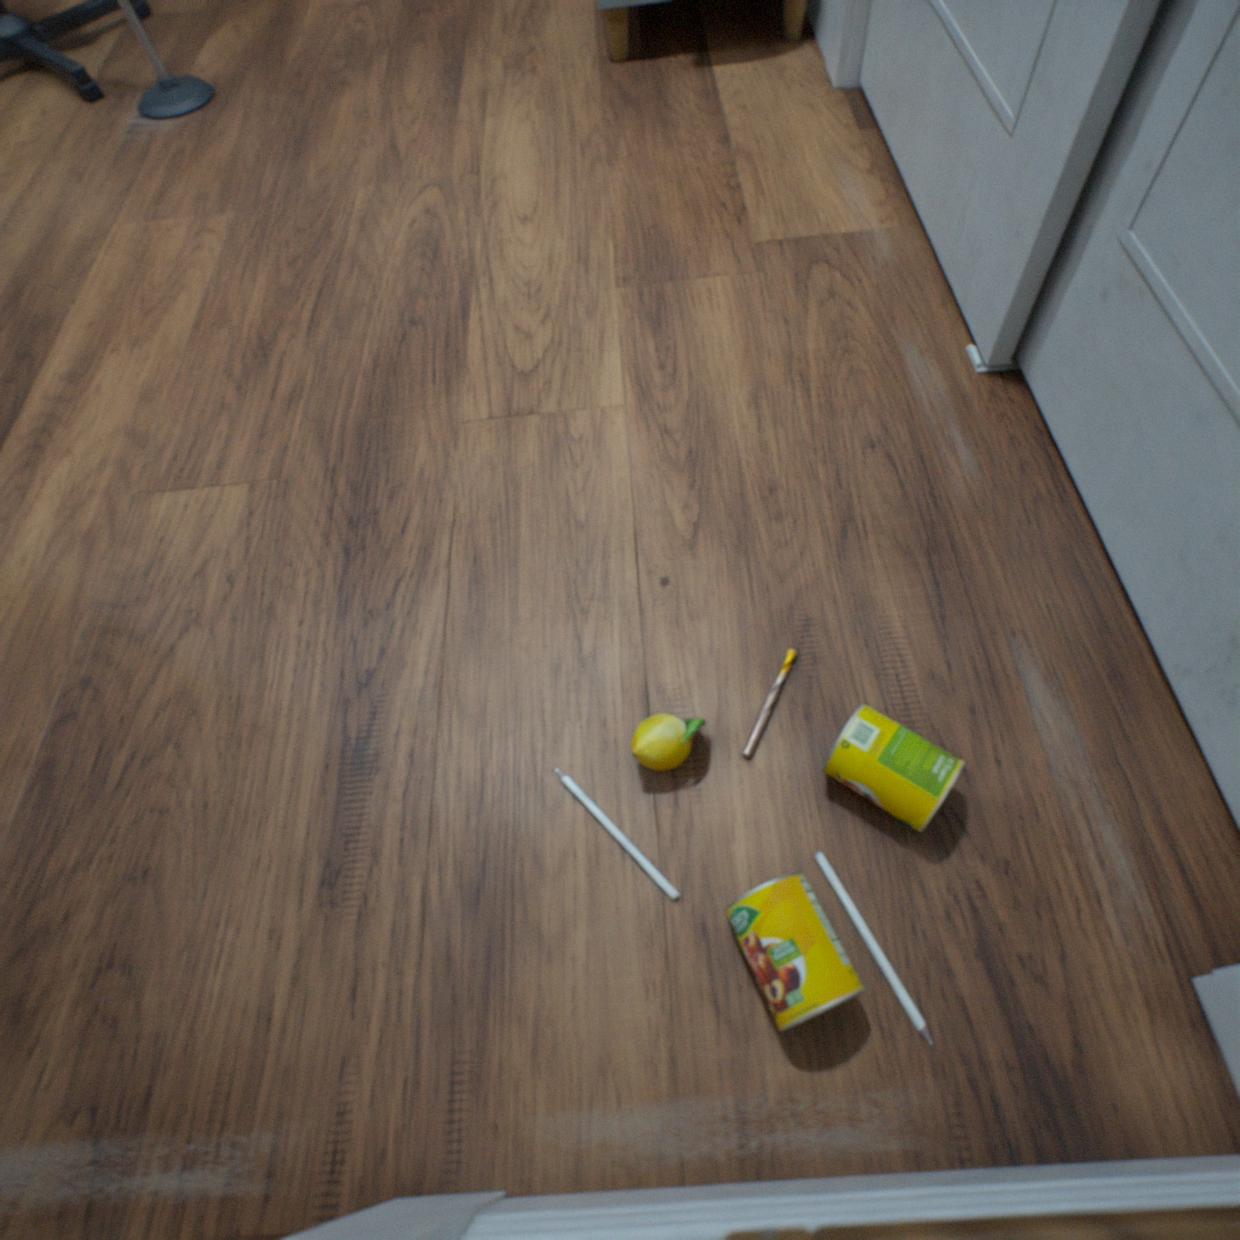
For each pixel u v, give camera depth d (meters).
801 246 1.204
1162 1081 0.615
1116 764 0.747
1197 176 0.670
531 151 1.418
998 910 0.689
